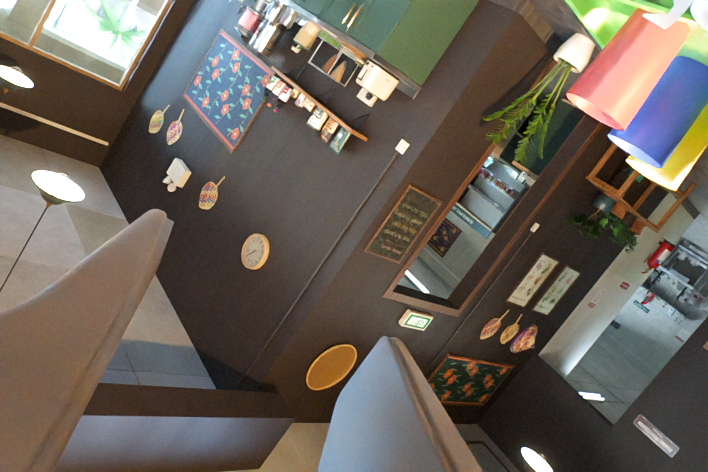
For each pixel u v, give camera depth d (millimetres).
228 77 6000
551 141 5847
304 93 4839
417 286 8310
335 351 4864
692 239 11601
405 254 4655
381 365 74
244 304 4921
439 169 4349
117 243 55
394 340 77
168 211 6085
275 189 5063
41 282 4713
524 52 4173
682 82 666
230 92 5901
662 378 6284
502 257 5533
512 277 5882
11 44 6184
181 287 5573
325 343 4734
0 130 6572
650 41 592
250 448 4109
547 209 5540
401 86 4408
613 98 600
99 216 6285
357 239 4304
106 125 7199
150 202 6370
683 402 6103
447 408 6713
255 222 5118
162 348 4905
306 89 5156
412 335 5416
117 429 3282
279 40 5457
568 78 5318
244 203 5291
